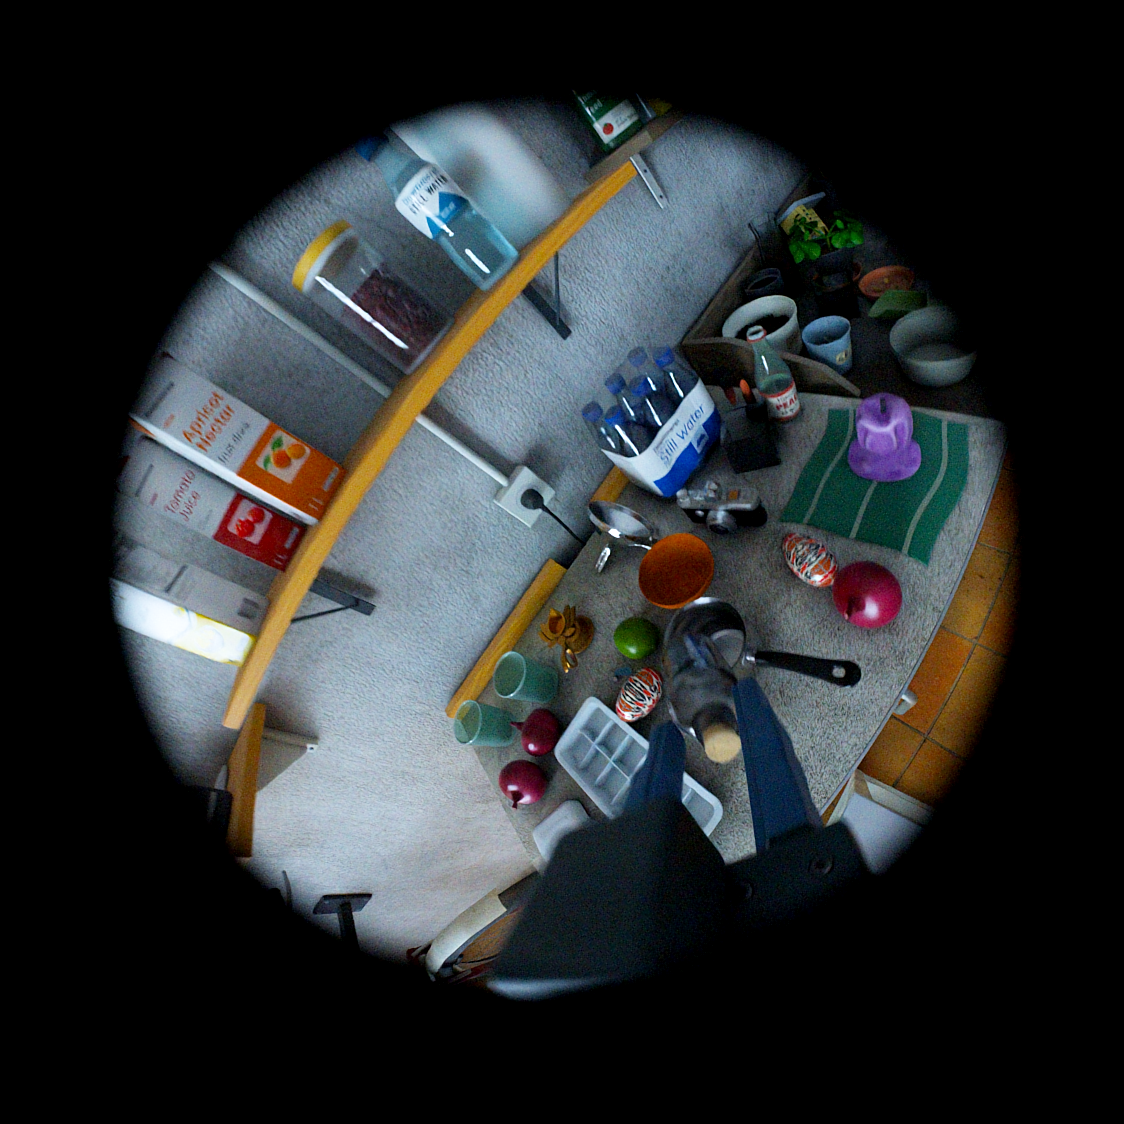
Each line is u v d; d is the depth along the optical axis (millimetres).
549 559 753
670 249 652
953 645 821
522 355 587
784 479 526
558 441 686
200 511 332
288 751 554
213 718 492
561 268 559
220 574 447
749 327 711
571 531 715
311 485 343
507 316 548
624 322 665
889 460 389
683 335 754
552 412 657
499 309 338
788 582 456
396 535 585
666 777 130
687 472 622
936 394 437
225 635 326
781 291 683
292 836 653
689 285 712
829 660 294
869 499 422
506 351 570
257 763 424
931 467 378
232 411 283
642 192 572
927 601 330
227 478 306
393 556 595
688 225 651
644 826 56
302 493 336
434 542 626
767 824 71
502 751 634
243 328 362
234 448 287
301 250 362
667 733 156
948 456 365
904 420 336
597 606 658
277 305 364
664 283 678
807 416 544
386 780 746
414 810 828
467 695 735
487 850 1089
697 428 591
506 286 332
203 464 288
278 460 318
